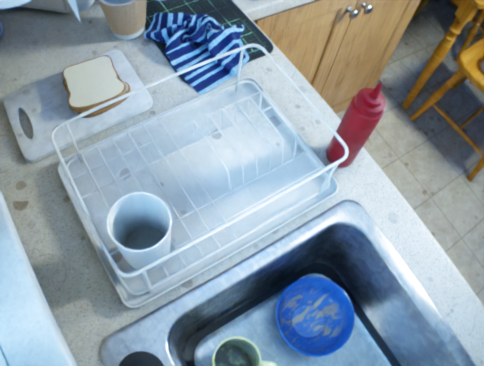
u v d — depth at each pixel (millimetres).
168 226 594
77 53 854
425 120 2019
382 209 749
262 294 818
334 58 1411
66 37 873
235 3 961
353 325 758
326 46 1324
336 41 1322
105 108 769
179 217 676
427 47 2274
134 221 633
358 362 783
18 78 814
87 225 681
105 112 778
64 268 652
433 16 2421
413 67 2182
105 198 710
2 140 746
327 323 807
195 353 766
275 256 689
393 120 1996
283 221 718
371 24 1354
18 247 421
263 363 693
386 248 711
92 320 620
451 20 2429
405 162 1891
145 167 743
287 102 838
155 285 626
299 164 772
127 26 837
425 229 738
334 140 740
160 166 746
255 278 703
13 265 410
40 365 369
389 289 722
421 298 675
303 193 746
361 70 1618
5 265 409
